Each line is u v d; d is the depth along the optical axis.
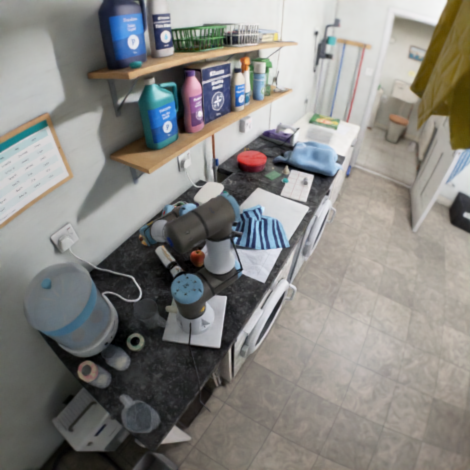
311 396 1.389
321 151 1.449
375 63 2.272
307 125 2.134
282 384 1.451
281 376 1.488
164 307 0.865
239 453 1.160
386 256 2.178
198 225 0.535
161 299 0.887
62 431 0.806
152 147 0.838
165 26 0.644
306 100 2.379
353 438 1.182
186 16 0.799
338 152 1.789
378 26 1.981
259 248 1.053
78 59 0.568
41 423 0.905
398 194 2.875
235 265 0.755
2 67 0.400
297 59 1.826
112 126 0.789
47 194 0.678
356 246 2.264
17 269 0.660
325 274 2.047
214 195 1.167
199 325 0.761
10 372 0.706
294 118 2.328
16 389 0.742
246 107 1.158
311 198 1.303
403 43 3.174
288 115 2.161
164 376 0.698
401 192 2.909
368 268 2.085
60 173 0.681
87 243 0.899
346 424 1.248
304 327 1.726
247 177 1.427
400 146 3.914
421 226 2.473
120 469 1.025
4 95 0.441
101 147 0.789
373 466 1.042
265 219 1.123
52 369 0.913
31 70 0.470
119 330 0.795
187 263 1.003
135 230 1.119
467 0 0.270
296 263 1.695
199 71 0.837
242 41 0.926
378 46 2.129
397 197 2.829
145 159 0.800
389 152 3.696
